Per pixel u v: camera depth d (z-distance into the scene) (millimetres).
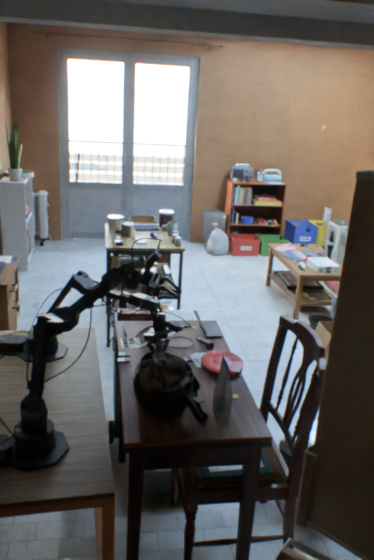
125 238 3858
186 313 2951
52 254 5904
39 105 5909
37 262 5614
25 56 5725
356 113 6457
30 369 2229
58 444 1763
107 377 3487
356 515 1180
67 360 2319
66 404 2001
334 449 1184
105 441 1807
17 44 5675
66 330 1666
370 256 1033
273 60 6110
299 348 4050
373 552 1170
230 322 4435
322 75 6247
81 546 2202
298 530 2350
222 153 6383
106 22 2340
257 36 2450
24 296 4712
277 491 1973
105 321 4311
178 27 2389
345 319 1099
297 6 2155
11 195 5115
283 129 6393
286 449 2508
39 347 1650
